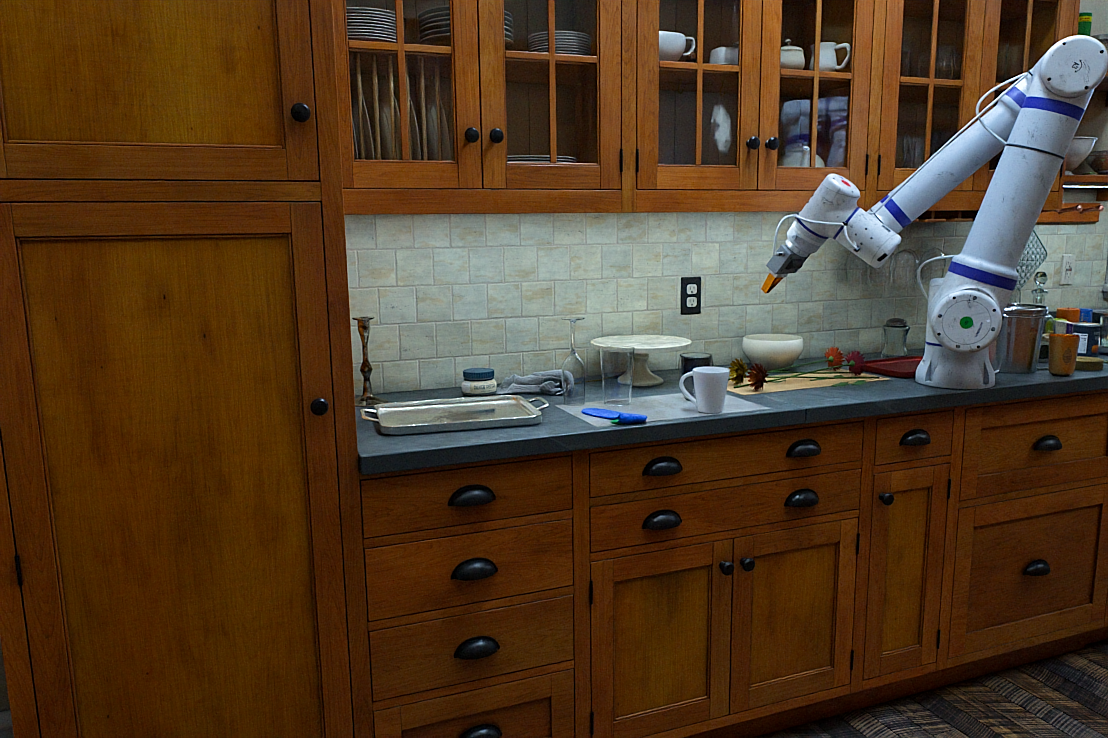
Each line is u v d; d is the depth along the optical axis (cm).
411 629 179.5
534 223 239.4
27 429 147.3
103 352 150.5
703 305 263.9
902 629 233.9
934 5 239.0
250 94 152.6
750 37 219.0
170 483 158.0
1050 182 200.9
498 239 236.2
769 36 221.0
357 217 221.3
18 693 153.4
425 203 195.1
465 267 234.0
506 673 190.0
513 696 191.2
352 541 171.8
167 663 163.0
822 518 216.1
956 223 296.2
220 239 154.6
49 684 155.1
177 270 152.8
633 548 196.7
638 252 252.7
